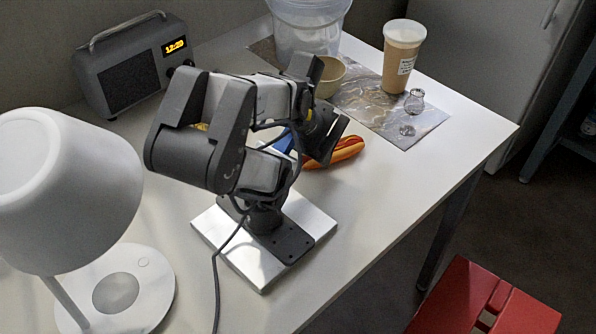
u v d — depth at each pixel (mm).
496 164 1836
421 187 926
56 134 489
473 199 1854
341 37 1285
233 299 765
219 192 501
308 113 795
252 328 732
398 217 876
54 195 473
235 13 1290
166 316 745
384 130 1033
